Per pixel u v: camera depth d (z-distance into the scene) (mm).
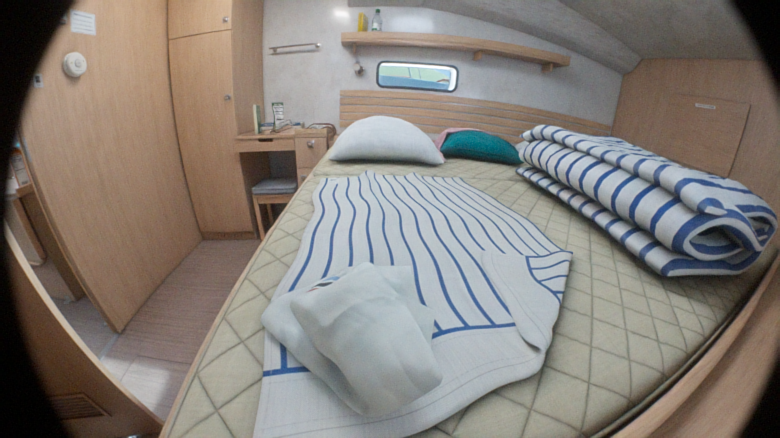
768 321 200
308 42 1468
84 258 630
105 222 752
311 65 1542
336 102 1650
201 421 127
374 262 320
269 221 1947
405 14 1344
